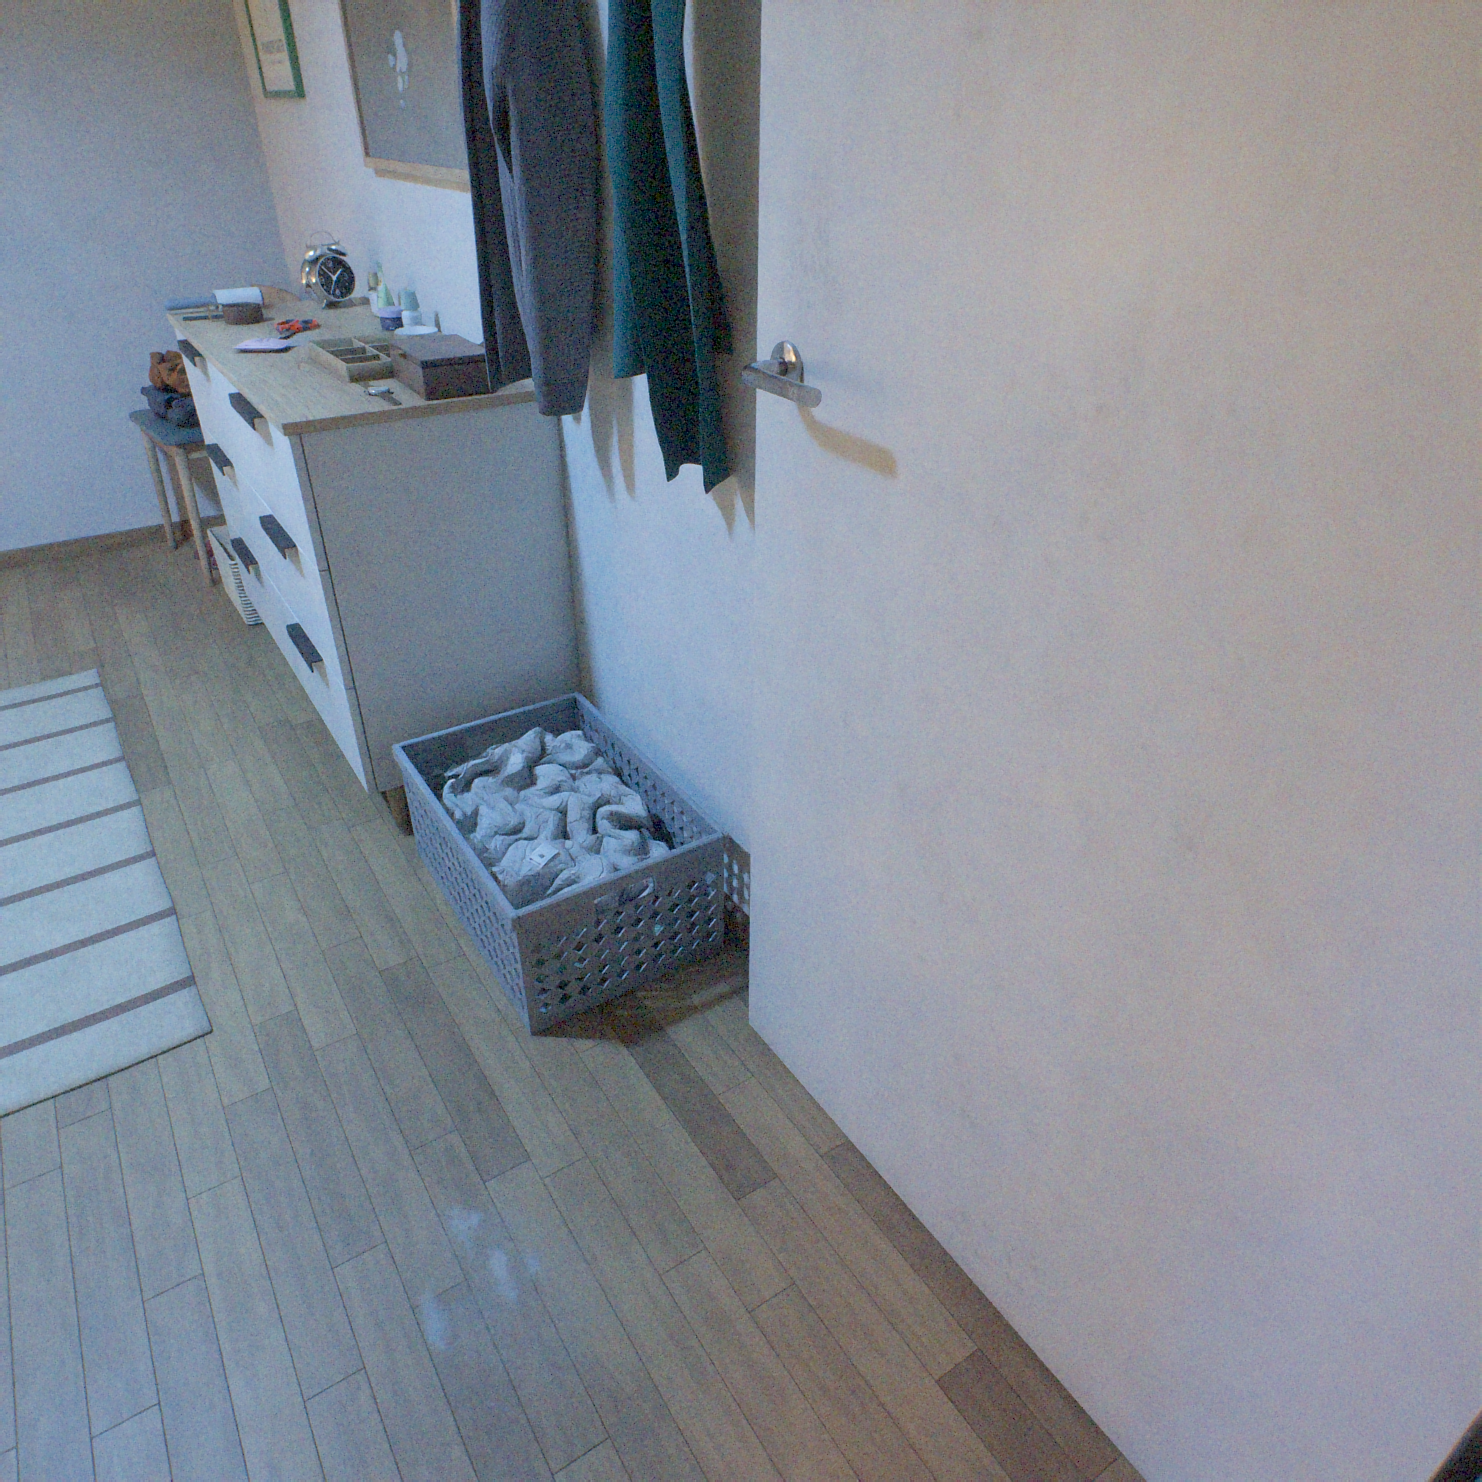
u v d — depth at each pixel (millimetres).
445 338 1891
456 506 1868
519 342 1630
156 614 3021
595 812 1881
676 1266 1336
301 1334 1260
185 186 3129
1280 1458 940
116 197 3050
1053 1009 1028
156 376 3051
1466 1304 739
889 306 941
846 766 1218
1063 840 948
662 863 1646
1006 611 926
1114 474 789
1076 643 868
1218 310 684
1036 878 994
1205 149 661
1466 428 583
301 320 2340
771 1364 1233
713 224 1324
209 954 1819
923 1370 1228
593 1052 1637
